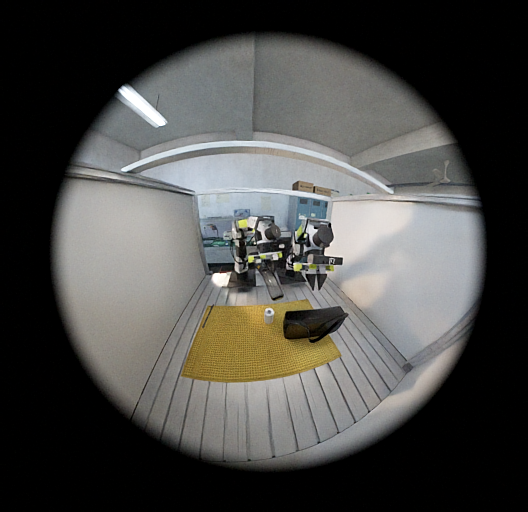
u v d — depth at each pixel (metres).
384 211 0.323
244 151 0.196
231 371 0.227
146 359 0.147
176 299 0.393
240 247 0.610
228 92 0.445
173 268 0.401
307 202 1.741
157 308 0.268
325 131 1.217
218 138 1.384
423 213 0.163
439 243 0.121
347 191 2.168
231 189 0.565
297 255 0.545
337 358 0.254
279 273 0.788
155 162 0.147
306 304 0.535
